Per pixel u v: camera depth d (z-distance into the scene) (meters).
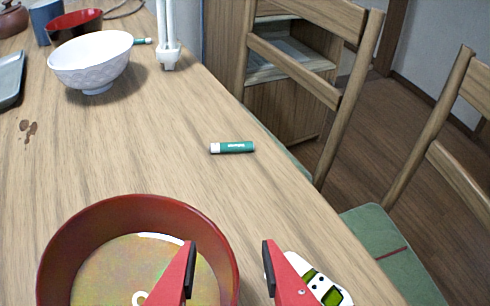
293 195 0.273
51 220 0.239
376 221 0.568
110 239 0.191
